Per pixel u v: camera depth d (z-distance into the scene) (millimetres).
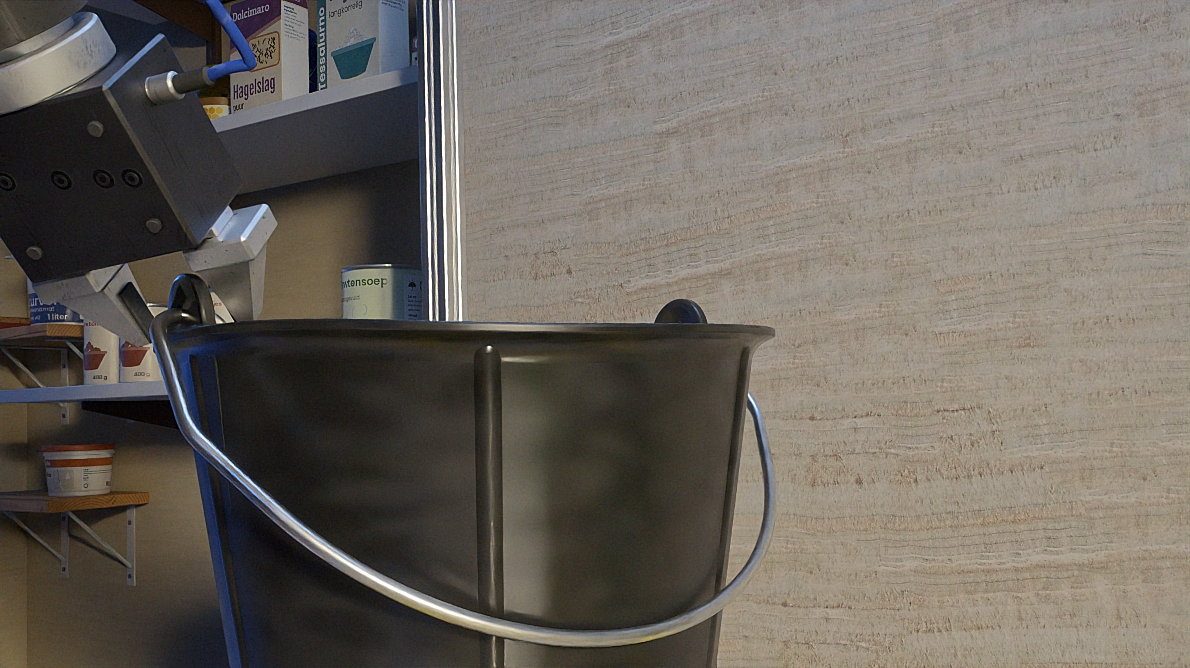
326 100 1195
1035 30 756
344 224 1551
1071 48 743
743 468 862
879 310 808
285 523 431
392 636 452
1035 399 748
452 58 1020
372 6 1271
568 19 965
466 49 1026
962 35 782
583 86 954
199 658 1700
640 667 481
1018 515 752
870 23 819
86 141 430
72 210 450
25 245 463
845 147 826
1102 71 732
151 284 1798
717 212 881
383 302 1240
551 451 451
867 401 811
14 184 445
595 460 459
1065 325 739
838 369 823
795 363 842
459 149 1017
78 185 442
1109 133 729
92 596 1863
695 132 894
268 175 1536
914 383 792
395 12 1283
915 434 791
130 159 432
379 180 1515
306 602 464
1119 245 723
